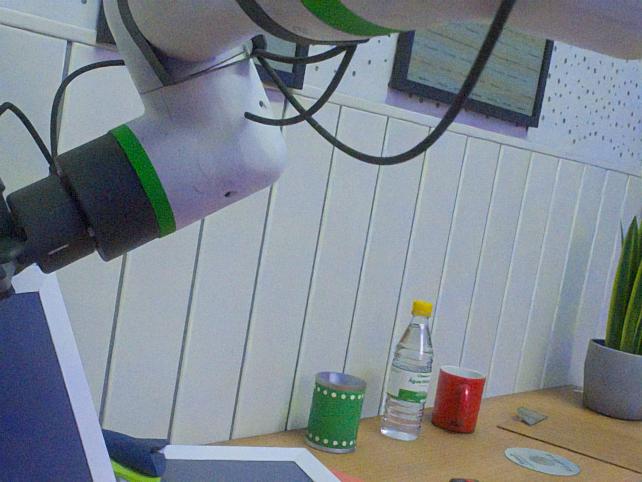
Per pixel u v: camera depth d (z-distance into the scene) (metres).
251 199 1.255
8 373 0.929
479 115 1.633
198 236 1.199
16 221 0.746
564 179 1.909
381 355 1.549
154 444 1.066
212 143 0.773
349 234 1.424
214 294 1.238
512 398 1.859
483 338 1.789
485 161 1.673
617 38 0.444
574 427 1.698
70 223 0.752
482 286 1.749
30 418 0.936
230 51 0.772
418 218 1.552
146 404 1.187
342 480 1.215
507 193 1.751
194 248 1.196
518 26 0.437
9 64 0.959
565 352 2.071
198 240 1.205
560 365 2.065
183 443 1.249
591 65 1.906
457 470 1.341
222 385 1.283
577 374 2.141
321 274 1.393
